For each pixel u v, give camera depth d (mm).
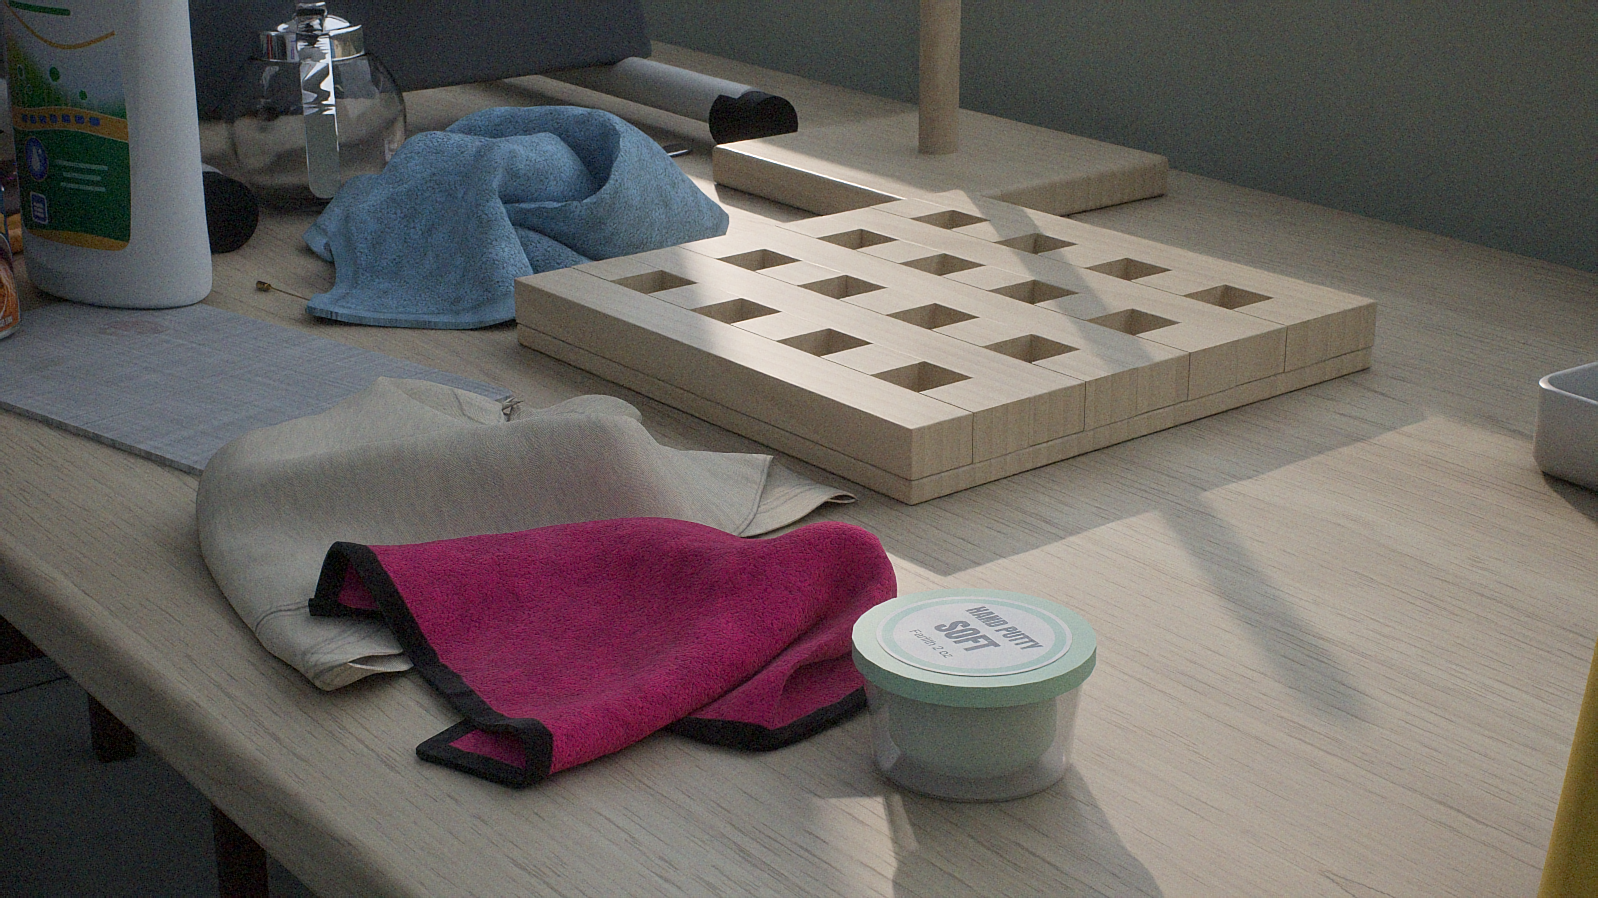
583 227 1136
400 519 820
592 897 616
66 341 1063
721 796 667
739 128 1398
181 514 872
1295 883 622
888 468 882
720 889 619
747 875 626
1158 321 1002
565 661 727
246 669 747
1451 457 926
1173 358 948
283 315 1112
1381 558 830
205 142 1462
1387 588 805
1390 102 1330
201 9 1328
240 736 703
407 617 750
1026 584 809
